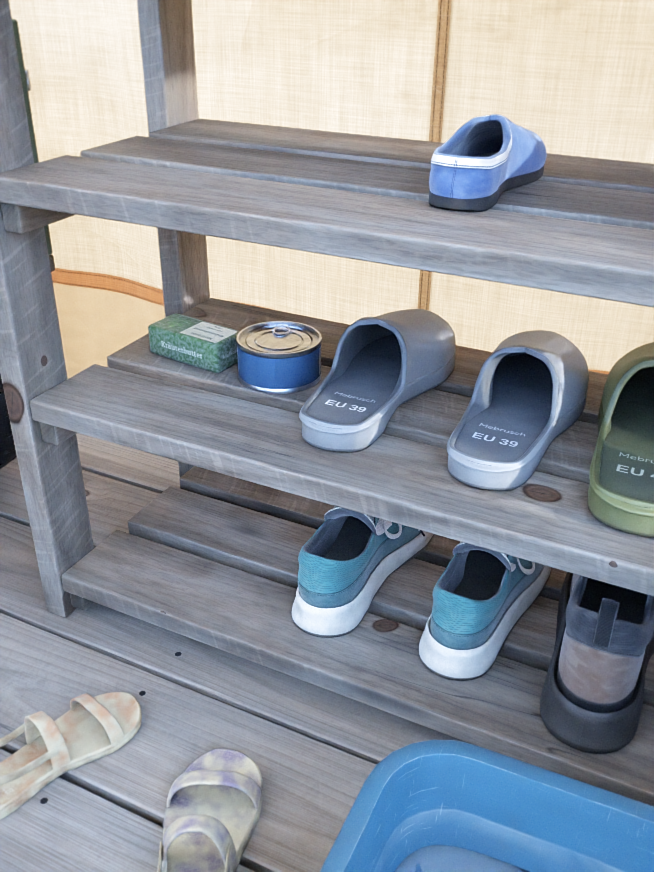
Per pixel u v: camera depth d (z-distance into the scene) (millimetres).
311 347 835
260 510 1062
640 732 749
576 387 768
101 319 1295
